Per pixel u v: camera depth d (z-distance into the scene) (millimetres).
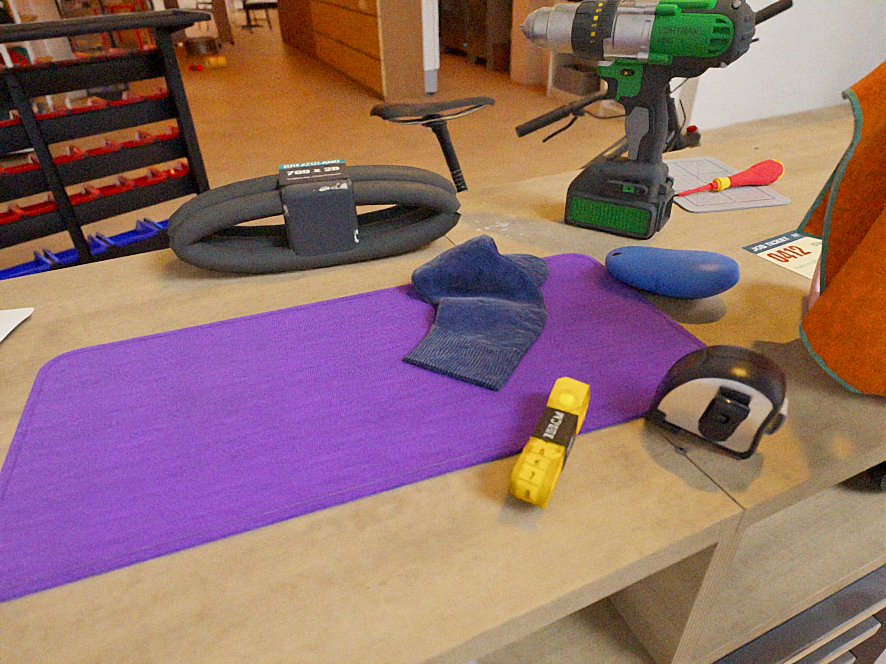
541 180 776
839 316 385
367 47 5533
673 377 355
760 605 470
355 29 5730
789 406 395
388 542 314
